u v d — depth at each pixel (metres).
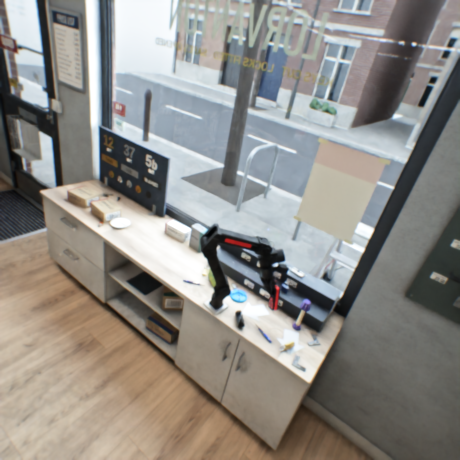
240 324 1.411
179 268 1.713
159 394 1.745
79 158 2.469
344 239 1.514
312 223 1.588
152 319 1.952
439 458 1.459
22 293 2.175
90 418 1.578
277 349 1.359
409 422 1.490
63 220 2.097
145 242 1.862
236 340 1.443
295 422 1.753
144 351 1.961
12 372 1.706
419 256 1.240
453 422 1.369
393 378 1.467
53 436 1.488
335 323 1.567
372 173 1.350
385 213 1.346
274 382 1.380
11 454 1.410
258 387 1.454
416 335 1.343
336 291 1.565
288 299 1.552
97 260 1.989
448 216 1.143
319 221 1.562
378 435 1.615
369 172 1.356
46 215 2.228
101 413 1.607
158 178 2.043
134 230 1.949
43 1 2.126
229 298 1.582
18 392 1.625
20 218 2.917
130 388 1.743
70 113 2.352
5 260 2.420
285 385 1.346
